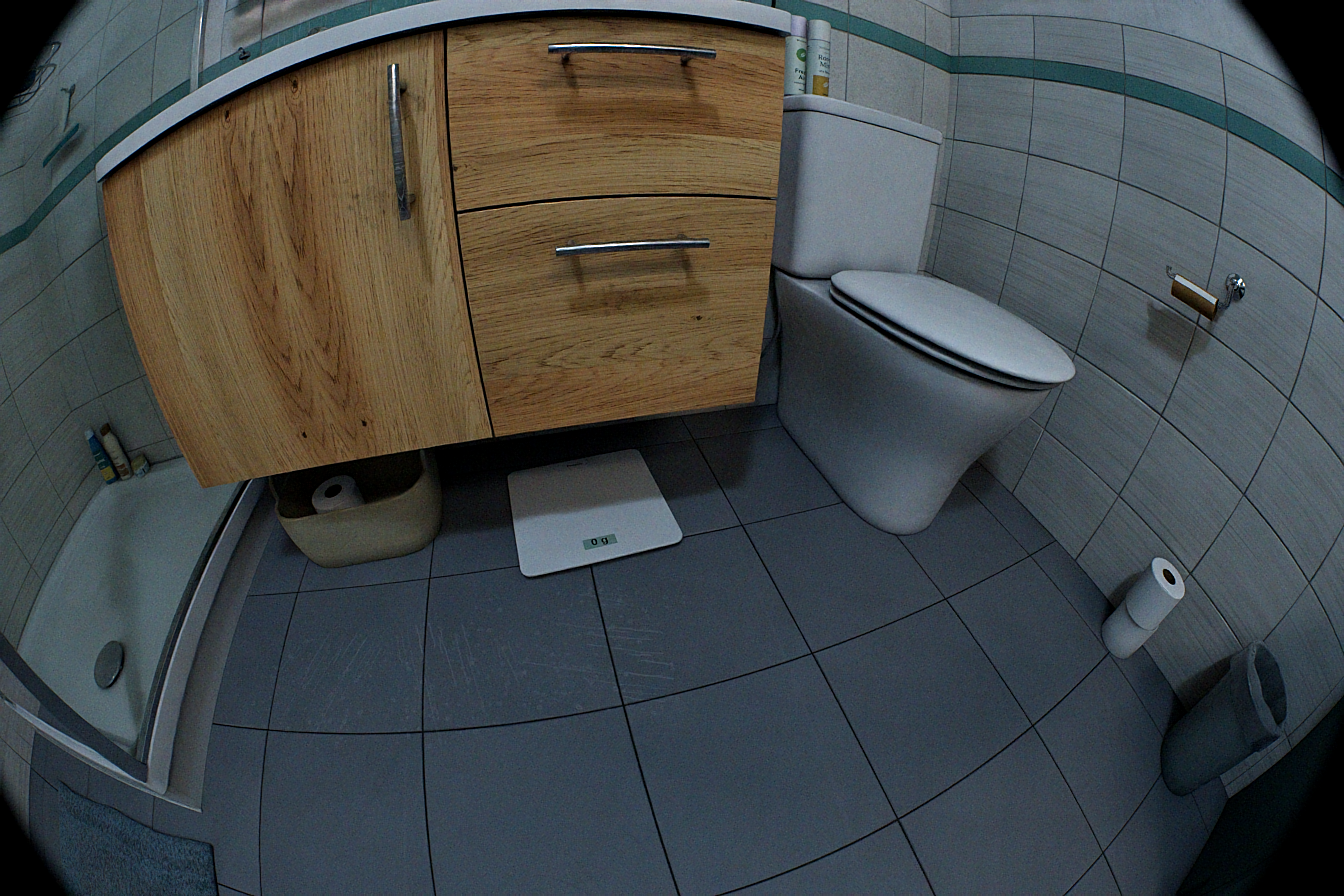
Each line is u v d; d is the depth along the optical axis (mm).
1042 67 500
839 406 878
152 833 201
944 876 342
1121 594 621
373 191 375
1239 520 330
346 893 304
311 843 347
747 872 398
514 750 530
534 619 712
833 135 689
